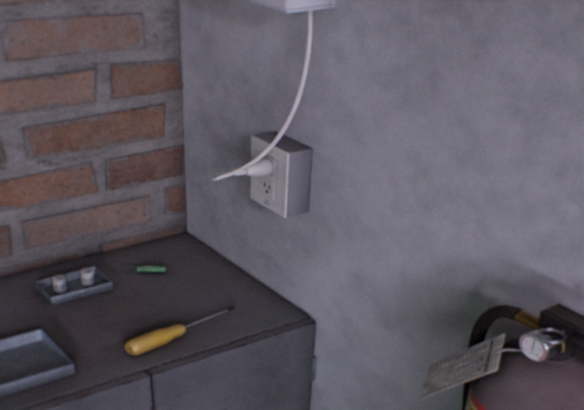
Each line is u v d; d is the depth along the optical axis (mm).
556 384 937
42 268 1649
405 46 1127
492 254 1132
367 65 1198
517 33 981
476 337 1053
